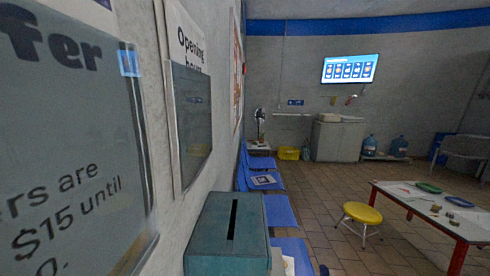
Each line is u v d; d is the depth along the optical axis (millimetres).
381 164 4013
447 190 3069
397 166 3937
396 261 1758
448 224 1531
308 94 4020
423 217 1667
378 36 3711
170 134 270
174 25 263
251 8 3214
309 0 2946
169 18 247
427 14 3619
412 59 3811
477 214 1684
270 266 359
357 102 4044
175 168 284
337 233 2025
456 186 3215
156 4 228
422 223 2276
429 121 4124
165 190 270
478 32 3694
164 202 268
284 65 3875
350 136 3805
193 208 415
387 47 3759
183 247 360
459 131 4133
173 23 260
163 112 255
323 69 3813
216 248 373
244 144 2686
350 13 3445
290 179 3189
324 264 1669
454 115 4083
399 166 3941
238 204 513
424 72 3870
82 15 126
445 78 3896
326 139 3834
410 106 4047
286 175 3336
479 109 3864
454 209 1728
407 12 3534
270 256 360
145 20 213
